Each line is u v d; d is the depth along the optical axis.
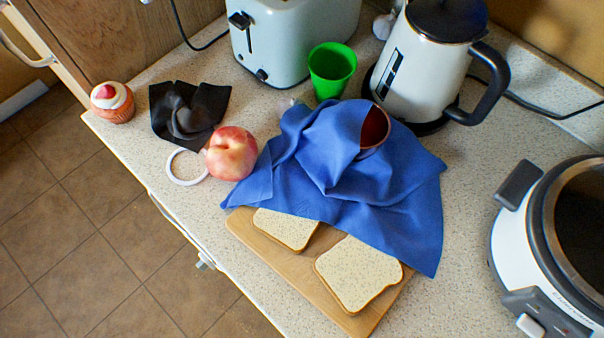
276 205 0.620
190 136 0.694
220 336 1.397
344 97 0.746
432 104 0.639
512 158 0.688
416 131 0.687
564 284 0.450
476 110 0.603
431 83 0.596
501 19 0.684
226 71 0.775
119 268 1.503
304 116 0.680
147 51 0.757
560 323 0.476
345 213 0.625
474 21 0.534
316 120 0.633
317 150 0.653
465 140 0.704
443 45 0.534
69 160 1.707
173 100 0.729
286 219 0.611
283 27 0.605
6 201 1.624
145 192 1.640
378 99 0.690
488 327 0.568
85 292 1.464
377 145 0.583
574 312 0.459
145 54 0.758
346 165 0.602
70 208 1.610
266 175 0.644
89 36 0.643
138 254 1.526
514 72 0.713
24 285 1.476
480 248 0.619
